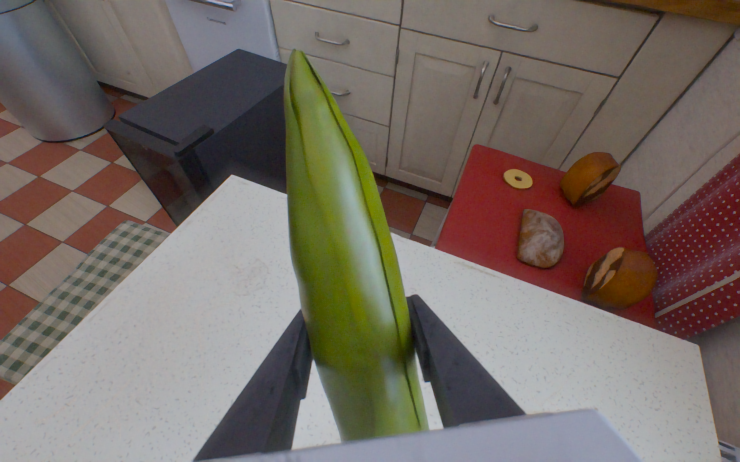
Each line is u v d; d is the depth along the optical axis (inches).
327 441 10.71
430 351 3.59
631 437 11.24
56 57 54.37
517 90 36.91
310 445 10.62
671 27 28.05
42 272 45.55
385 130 48.18
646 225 29.67
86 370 11.62
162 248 14.87
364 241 3.59
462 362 3.36
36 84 53.86
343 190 3.50
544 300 14.27
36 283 44.52
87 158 59.65
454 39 35.54
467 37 34.81
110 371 11.64
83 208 52.69
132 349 12.12
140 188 55.91
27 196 53.57
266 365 3.68
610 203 25.39
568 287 20.63
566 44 31.85
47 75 54.17
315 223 3.54
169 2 45.54
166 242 15.07
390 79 41.87
